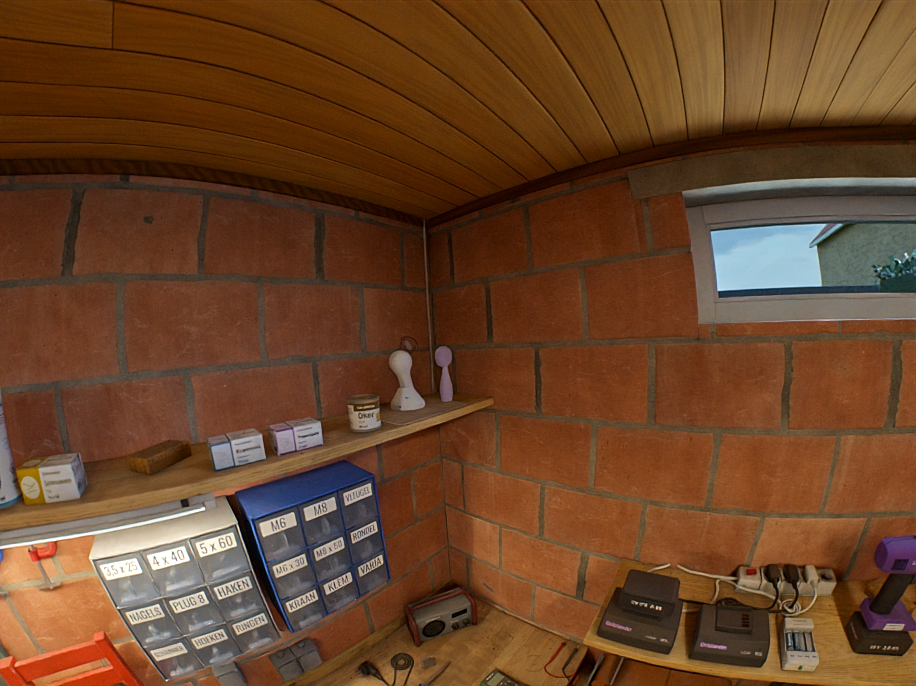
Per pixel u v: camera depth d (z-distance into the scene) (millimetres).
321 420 730
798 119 285
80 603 230
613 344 688
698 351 555
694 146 485
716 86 311
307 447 520
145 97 251
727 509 503
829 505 324
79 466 246
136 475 332
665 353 605
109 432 380
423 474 1031
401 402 804
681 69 303
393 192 810
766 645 225
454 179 762
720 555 499
